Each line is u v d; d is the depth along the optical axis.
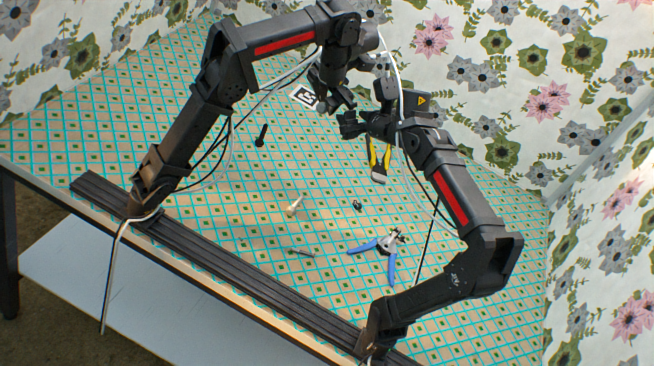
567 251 1.491
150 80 1.461
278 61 1.779
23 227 1.829
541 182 1.778
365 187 1.497
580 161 1.688
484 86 1.660
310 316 1.106
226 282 1.108
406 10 1.611
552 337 1.312
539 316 1.404
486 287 0.819
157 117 1.370
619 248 1.246
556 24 1.487
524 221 1.683
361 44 1.033
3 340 1.557
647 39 1.429
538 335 1.354
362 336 1.105
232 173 1.335
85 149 1.208
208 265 1.097
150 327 1.511
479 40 1.585
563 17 1.470
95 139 1.240
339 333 1.105
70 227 1.632
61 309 1.683
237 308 1.143
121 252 1.639
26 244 1.789
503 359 1.253
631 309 1.079
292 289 1.135
